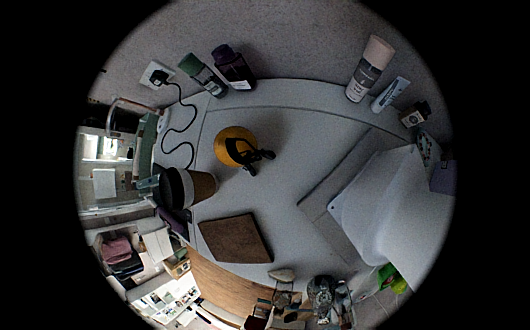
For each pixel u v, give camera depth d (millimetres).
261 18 52
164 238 919
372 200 72
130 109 233
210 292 1304
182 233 249
